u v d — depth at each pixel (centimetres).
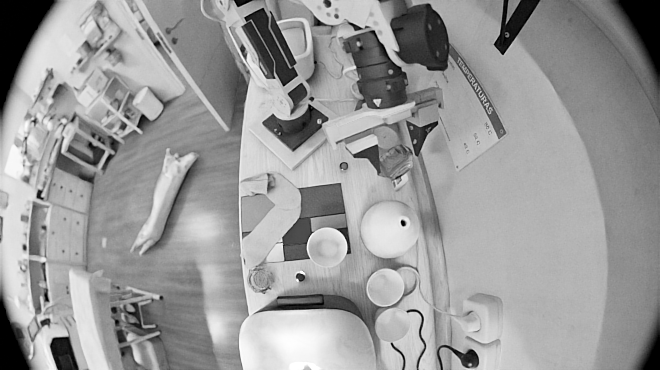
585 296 7.7
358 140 25.1
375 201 50.5
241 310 118.4
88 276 53.9
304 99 45.6
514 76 15.0
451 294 38.5
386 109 22.0
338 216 49.1
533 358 12.6
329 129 23.3
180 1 50.3
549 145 13.1
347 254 47.3
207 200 137.0
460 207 34.4
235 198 137.7
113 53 63.9
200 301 118.0
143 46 84.8
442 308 39.6
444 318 38.3
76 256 93.6
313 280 45.6
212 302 118.5
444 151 37.2
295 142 50.9
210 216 134.1
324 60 63.6
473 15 16.2
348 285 45.5
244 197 50.0
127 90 118.5
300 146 52.3
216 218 133.8
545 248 15.0
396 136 49.3
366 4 11.5
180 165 128.2
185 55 75.7
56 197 66.2
